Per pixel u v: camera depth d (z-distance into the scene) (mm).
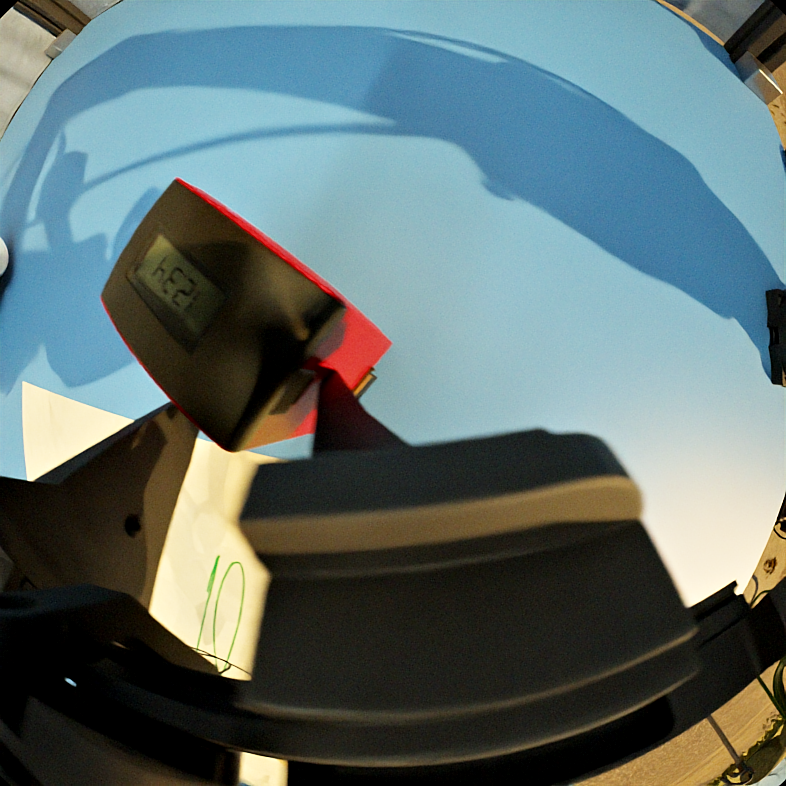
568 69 118
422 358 136
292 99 130
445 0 117
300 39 126
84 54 133
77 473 55
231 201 136
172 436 89
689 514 132
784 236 111
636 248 125
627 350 129
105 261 143
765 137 101
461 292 133
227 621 152
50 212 145
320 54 127
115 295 74
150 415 84
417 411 137
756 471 126
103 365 147
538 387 133
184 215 70
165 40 129
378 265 134
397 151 130
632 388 130
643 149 120
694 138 114
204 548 149
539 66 119
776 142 99
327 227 134
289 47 127
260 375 70
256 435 80
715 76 100
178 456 90
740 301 121
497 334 133
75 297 146
